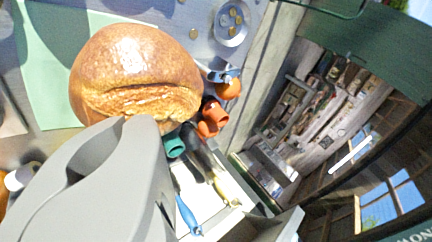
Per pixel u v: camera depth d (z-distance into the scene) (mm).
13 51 86
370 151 1491
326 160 4370
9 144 126
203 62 287
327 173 3668
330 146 4149
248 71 1896
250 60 1758
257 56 1789
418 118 914
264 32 1544
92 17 136
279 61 2246
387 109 2509
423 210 503
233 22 291
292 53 2349
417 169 932
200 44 287
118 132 95
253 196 461
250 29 340
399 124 1155
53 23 104
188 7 215
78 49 149
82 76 112
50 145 190
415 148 999
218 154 572
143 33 138
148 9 179
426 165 806
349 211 1640
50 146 191
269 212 424
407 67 928
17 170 141
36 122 152
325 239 1523
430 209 461
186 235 298
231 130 2886
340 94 3654
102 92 126
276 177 4391
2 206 99
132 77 131
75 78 120
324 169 3968
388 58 1075
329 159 4336
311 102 2538
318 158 4536
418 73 844
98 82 117
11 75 96
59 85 153
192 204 376
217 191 437
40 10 83
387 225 728
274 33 1664
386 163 1303
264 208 433
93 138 70
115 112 142
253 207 426
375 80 2638
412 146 1029
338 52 1537
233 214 388
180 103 202
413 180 910
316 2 1538
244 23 308
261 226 343
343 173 1822
